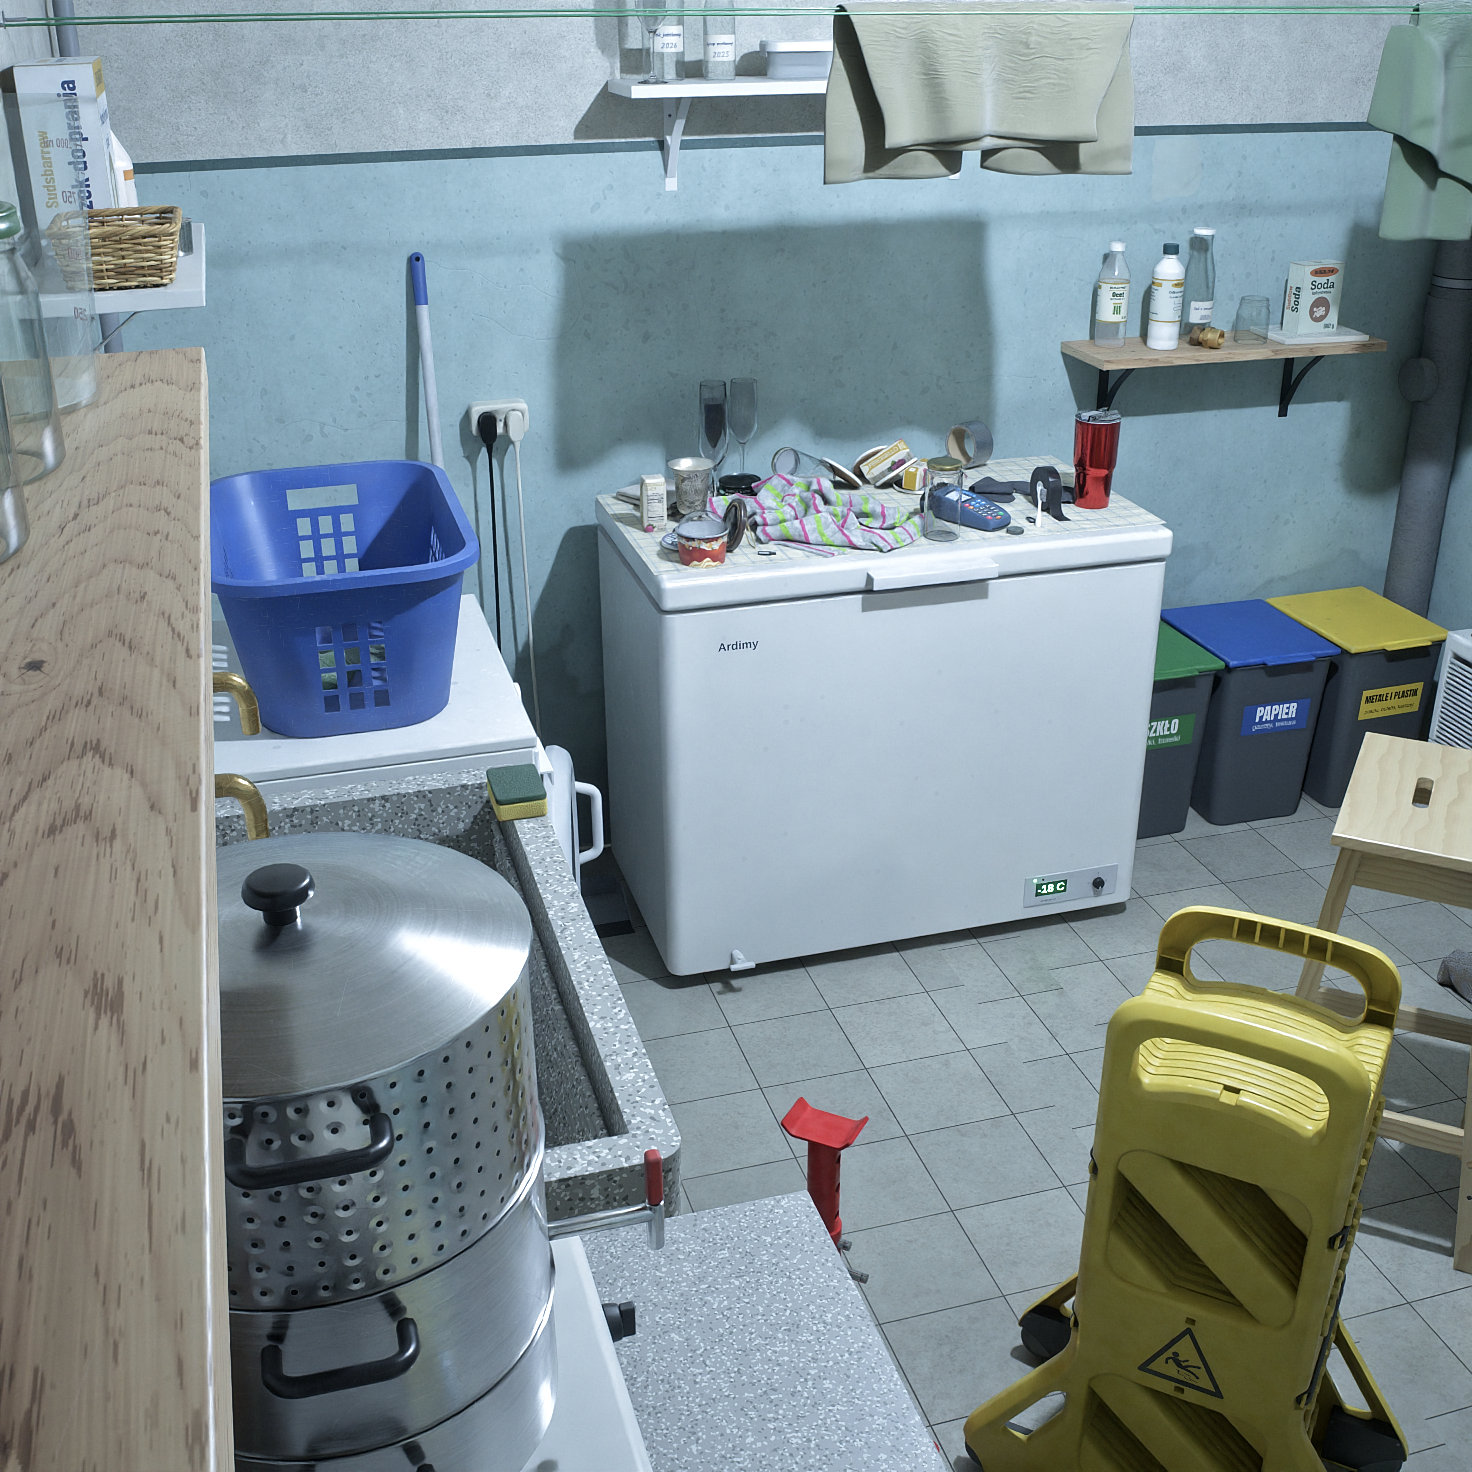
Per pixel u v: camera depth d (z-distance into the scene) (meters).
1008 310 3.569
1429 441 3.863
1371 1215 2.657
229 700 2.438
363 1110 0.815
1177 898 3.568
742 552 3.025
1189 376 3.758
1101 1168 1.916
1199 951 3.377
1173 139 3.515
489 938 0.905
